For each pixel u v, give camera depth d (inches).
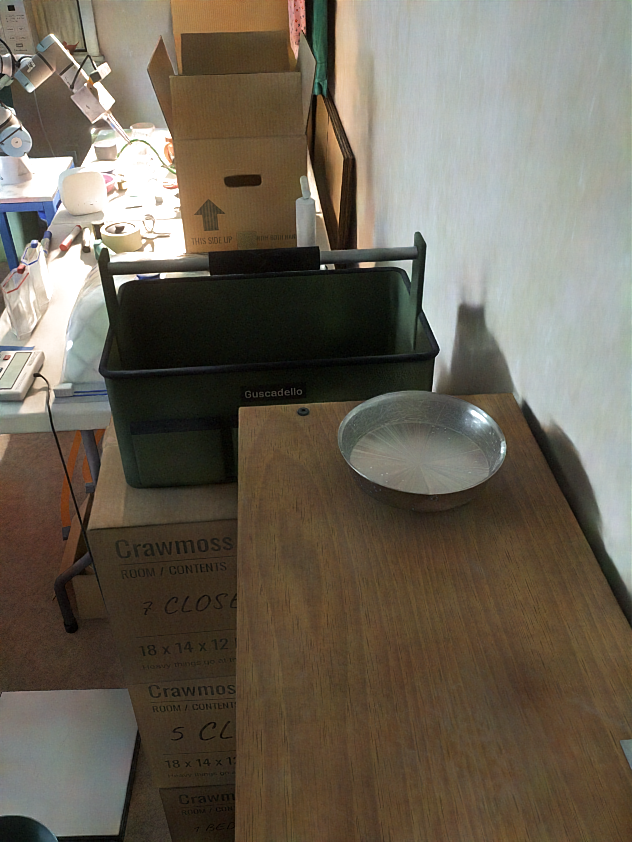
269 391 34.31
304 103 70.10
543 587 23.41
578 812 17.89
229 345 42.94
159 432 34.49
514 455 28.60
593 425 25.32
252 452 28.95
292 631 22.20
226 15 114.15
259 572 24.06
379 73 64.96
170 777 48.70
